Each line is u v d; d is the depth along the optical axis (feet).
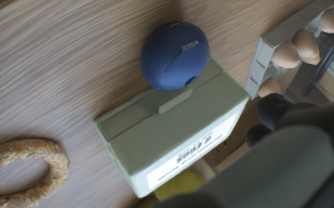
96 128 0.805
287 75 2.065
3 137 0.552
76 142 0.788
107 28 0.538
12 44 0.408
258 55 1.187
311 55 1.303
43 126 0.629
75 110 0.672
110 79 0.674
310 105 0.277
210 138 0.901
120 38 0.586
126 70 0.690
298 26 1.118
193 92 0.824
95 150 0.907
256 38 1.080
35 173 0.757
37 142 0.630
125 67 0.678
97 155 0.945
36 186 0.801
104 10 0.496
